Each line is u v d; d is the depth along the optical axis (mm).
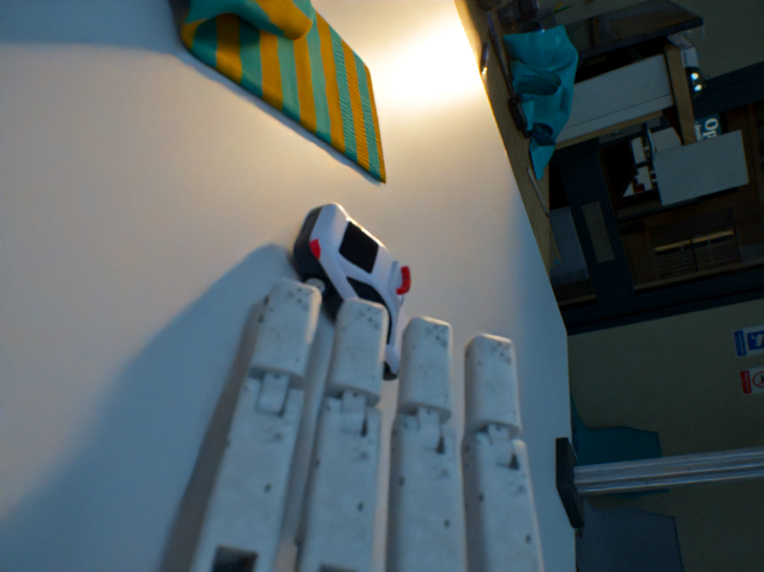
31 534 97
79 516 105
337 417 131
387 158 301
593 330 2448
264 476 115
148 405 126
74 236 119
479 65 813
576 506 497
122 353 123
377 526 203
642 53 1625
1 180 107
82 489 107
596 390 2613
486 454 138
